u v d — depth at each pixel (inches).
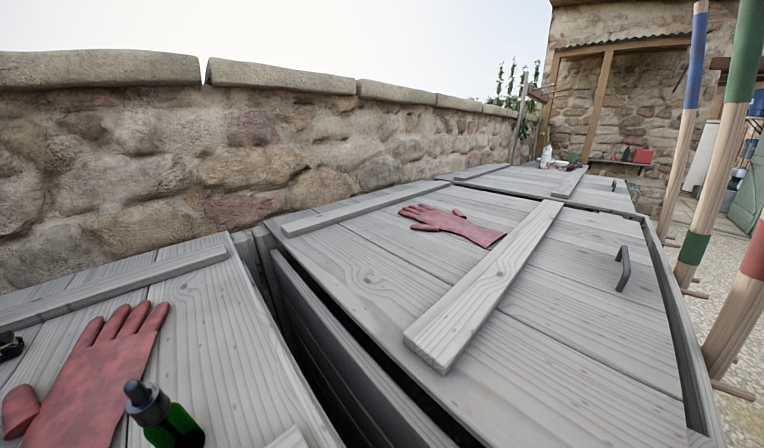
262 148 26.05
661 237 22.60
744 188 98.63
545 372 8.22
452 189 36.34
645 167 106.97
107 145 16.86
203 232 24.35
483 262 14.71
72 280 13.27
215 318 11.06
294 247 18.51
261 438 6.33
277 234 20.98
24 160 12.48
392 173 42.54
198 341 9.67
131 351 8.25
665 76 92.13
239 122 23.14
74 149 15.02
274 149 26.85
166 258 16.70
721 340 8.50
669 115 94.66
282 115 26.47
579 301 11.78
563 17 114.47
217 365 8.62
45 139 13.06
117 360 7.74
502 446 6.10
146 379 7.69
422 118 45.40
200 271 15.10
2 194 11.56
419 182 41.73
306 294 16.94
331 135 31.56
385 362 21.73
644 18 90.71
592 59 111.14
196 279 14.21
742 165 115.50
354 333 24.65
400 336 10.19
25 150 12.20
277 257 22.16
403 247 18.28
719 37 73.37
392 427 10.73
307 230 21.20
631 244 17.57
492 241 18.27
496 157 79.37
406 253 17.37
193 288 13.31
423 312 11.57
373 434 13.87
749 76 10.16
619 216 25.38
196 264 15.23
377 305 12.12
